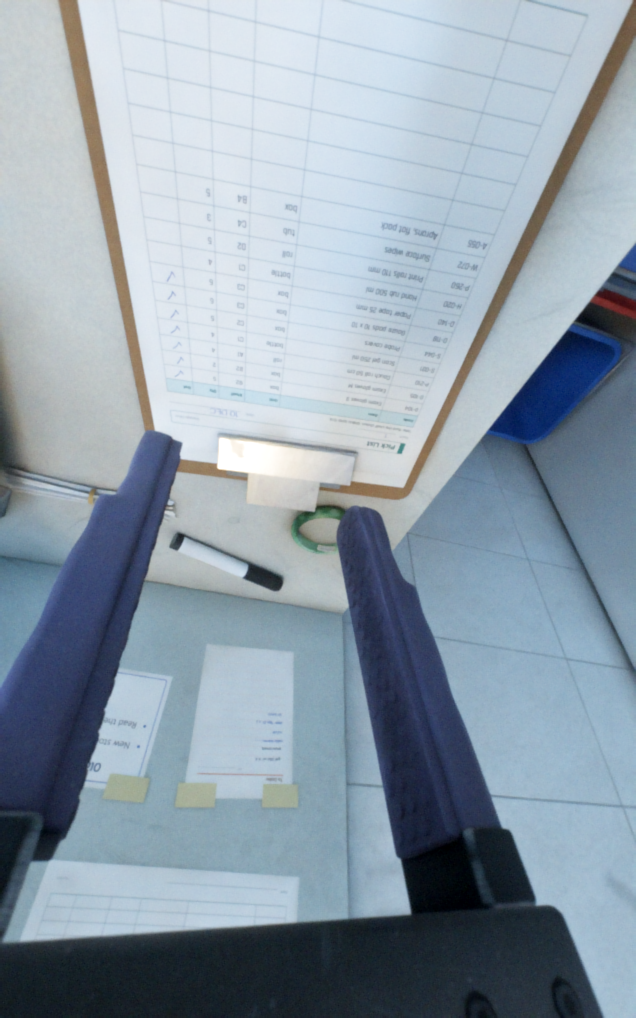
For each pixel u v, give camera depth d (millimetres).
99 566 78
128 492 96
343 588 500
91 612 71
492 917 56
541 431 923
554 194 200
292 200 204
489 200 201
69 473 363
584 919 426
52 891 317
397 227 211
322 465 330
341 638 527
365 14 158
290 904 352
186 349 265
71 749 56
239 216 209
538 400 952
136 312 248
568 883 442
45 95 181
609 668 652
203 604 502
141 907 326
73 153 196
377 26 160
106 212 211
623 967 410
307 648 505
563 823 481
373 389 284
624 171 195
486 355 267
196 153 191
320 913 355
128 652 443
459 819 76
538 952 56
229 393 290
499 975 52
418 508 384
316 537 423
